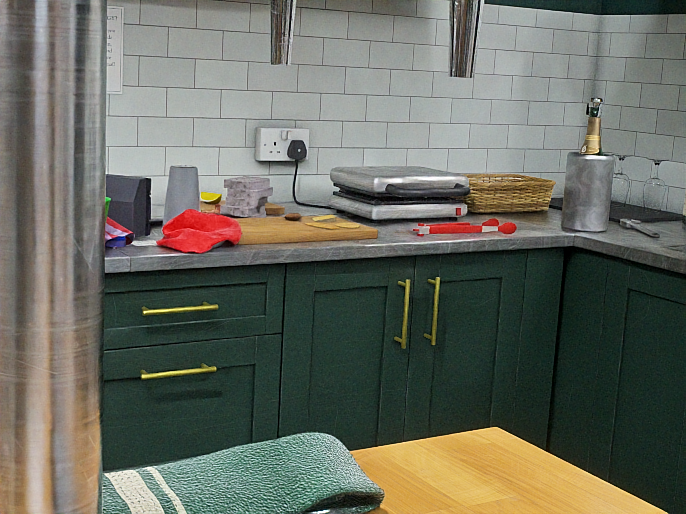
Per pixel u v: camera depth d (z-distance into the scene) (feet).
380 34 9.668
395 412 8.015
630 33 10.670
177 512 2.528
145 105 8.630
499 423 8.596
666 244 8.226
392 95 9.858
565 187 8.795
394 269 7.764
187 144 8.883
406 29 9.804
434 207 8.697
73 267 1.818
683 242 8.408
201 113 8.898
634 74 10.650
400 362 7.952
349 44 9.518
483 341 8.379
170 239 6.900
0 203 1.781
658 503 8.045
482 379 8.447
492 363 8.471
